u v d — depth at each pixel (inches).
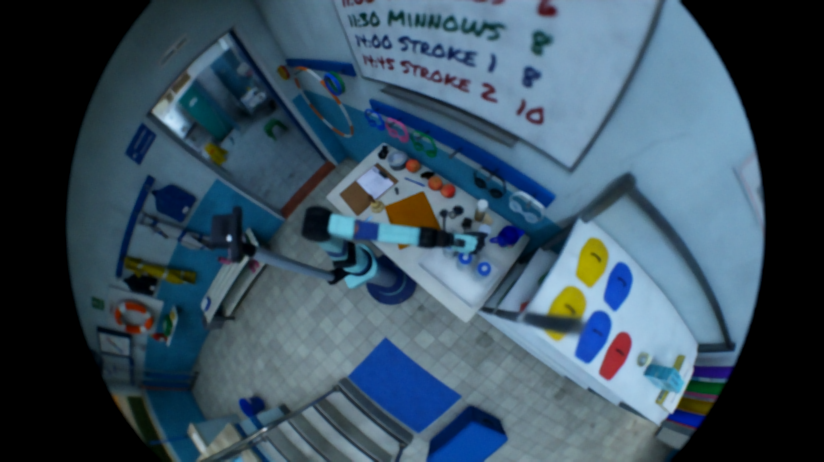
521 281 35.03
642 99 7.69
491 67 16.63
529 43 11.58
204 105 109.13
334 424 44.74
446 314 67.18
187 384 60.49
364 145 68.56
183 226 46.79
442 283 38.20
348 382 60.63
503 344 60.05
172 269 46.65
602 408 38.69
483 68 17.38
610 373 14.31
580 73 10.53
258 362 67.40
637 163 12.00
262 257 24.38
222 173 56.63
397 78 27.78
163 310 44.36
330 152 90.07
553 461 33.25
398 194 47.32
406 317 68.76
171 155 32.45
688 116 4.48
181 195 40.28
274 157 113.07
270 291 79.73
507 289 48.41
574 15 6.60
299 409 35.52
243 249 21.12
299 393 60.90
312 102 66.18
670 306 14.32
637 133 10.17
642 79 6.49
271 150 117.04
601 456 24.72
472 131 28.43
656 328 14.16
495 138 22.81
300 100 61.72
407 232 27.88
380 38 21.52
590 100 11.75
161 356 42.02
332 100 53.39
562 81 12.49
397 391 58.73
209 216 56.03
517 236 36.61
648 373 11.32
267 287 80.69
